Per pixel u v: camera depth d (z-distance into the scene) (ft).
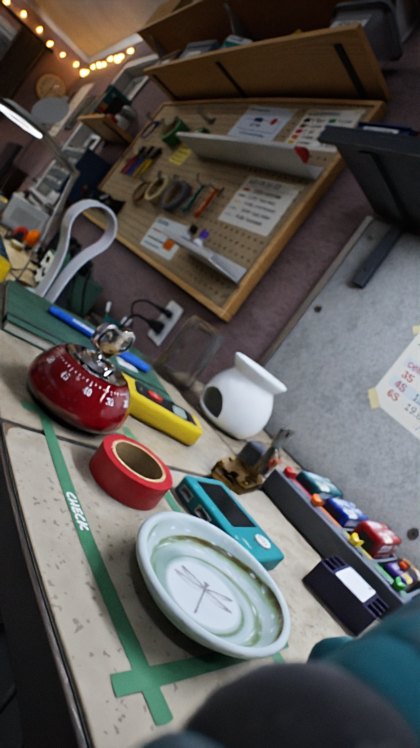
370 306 2.276
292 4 3.575
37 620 0.454
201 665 0.535
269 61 3.228
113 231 2.789
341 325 2.358
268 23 4.039
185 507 0.969
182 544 0.746
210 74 4.083
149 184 4.471
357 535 1.276
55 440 0.841
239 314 2.969
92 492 0.771
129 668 0.460
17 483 0.641
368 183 2.203
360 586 0.978
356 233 2.507
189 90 4.801
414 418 1.901
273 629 0.631
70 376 0.896
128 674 0.449
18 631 0.472
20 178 11.198
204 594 0.658
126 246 4.525
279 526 1.240
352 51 2.515
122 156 5.587
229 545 0.793
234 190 3.453
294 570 1.022
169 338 3.389
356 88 2.844
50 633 0.435
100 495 0.780
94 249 2.812
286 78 3.325
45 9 10.696
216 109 4.330
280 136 3.339
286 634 0.604
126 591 0.588
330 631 0.840
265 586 0.736
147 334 3.612
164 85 5.077
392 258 2.286
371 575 1.099
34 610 0.464
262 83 3.649
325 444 2.161
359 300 2.337
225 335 2.983
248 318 2.898
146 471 0.942
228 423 1.744
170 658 0.516
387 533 1.327
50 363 0.909
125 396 0.996
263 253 2.895
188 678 0.501
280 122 3.421
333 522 1.300
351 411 2.133
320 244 2.717
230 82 4.002
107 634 0.489
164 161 4.613
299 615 0.830
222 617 0.630
